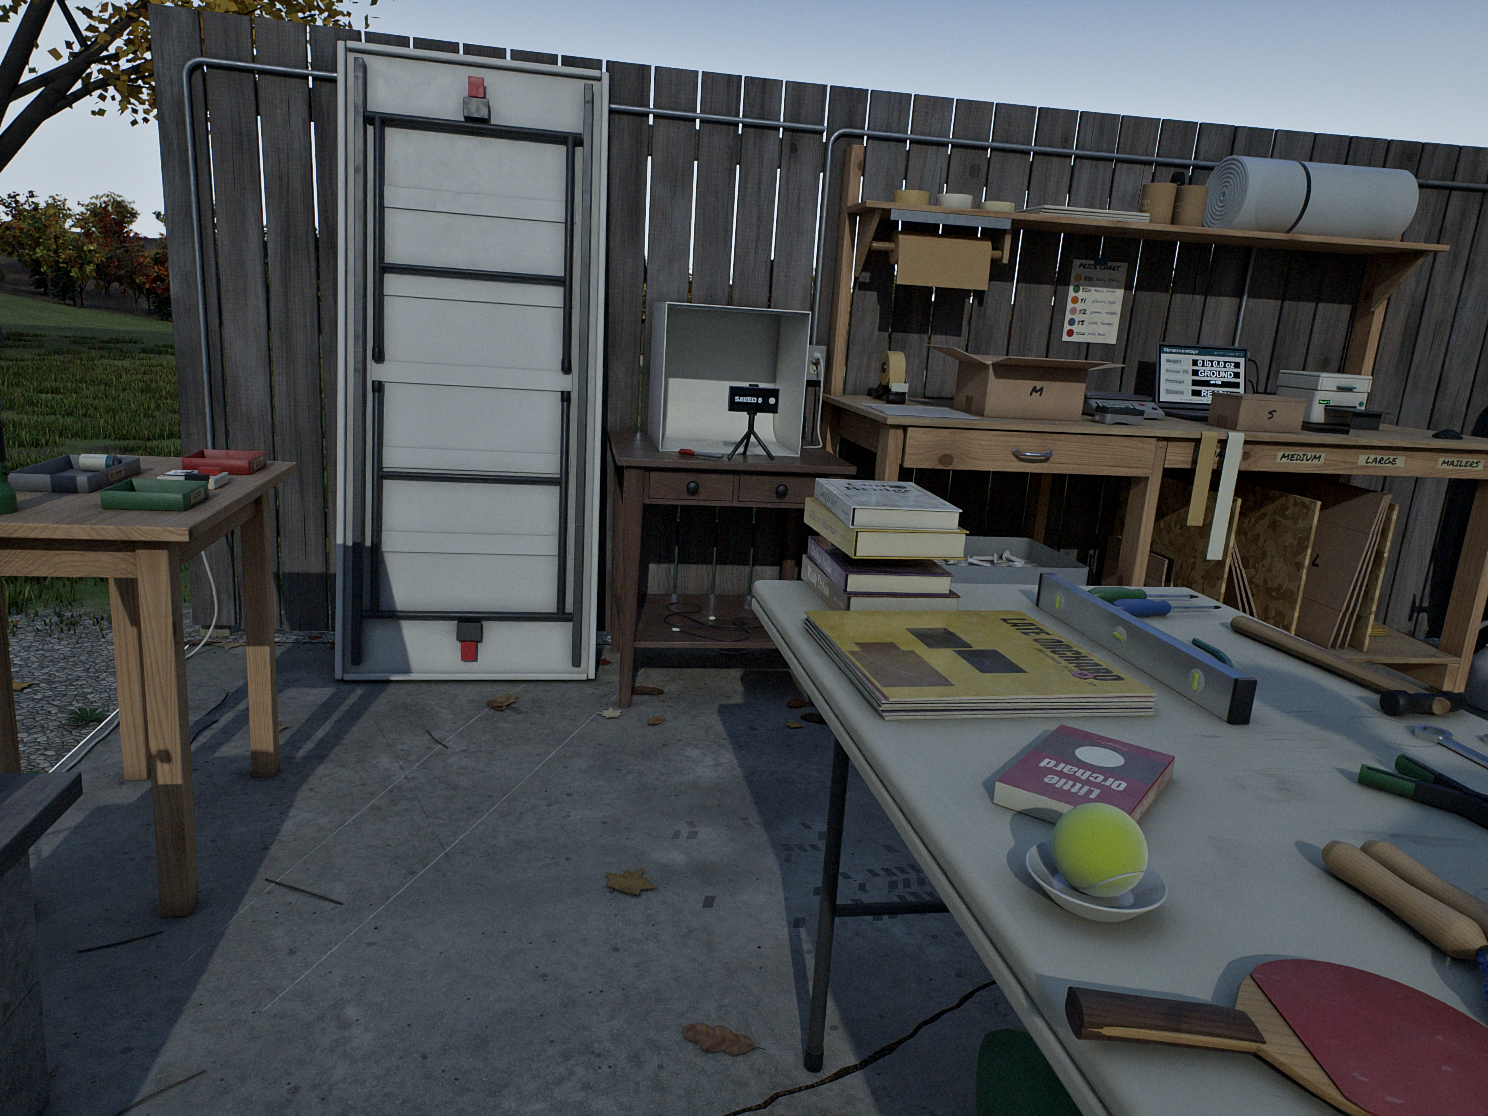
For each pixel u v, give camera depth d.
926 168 3.334
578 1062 1.592
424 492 3.057
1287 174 3.265
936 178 3.347
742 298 3.332
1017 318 3.506
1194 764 1.015
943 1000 1.793
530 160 3.049
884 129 3.282
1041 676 1.163
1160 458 2.914
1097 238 3.486
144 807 2.270
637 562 2.889
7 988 1.338
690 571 3.524
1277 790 0.970
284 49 2.951
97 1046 1.574
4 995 1.332
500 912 1.961
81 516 1.713
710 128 3.192
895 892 2.118
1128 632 1.320
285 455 3.210
